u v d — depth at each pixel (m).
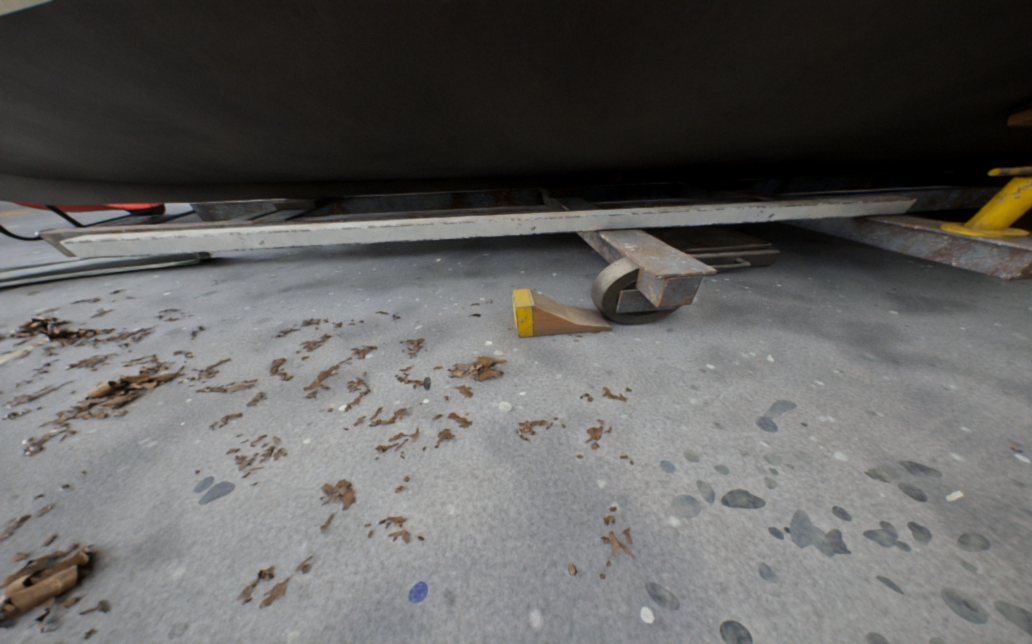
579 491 0.283
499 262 0.848
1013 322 0.512
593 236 0.637
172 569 0.238
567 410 0.370
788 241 0.945
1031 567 0.225
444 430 0.346
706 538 0.247
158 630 0.208
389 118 0.403
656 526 0.255
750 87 0.348
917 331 0.496
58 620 0.214
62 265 0.832
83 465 0.321
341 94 0.356
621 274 0.453
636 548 0.242
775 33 0.277
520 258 0.873
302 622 0.209
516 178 0.940
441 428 0.351
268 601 0.219
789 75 0.330
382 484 0.294
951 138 0.530
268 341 0.524
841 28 0.274
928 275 0.690
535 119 0.406
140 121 0.459
